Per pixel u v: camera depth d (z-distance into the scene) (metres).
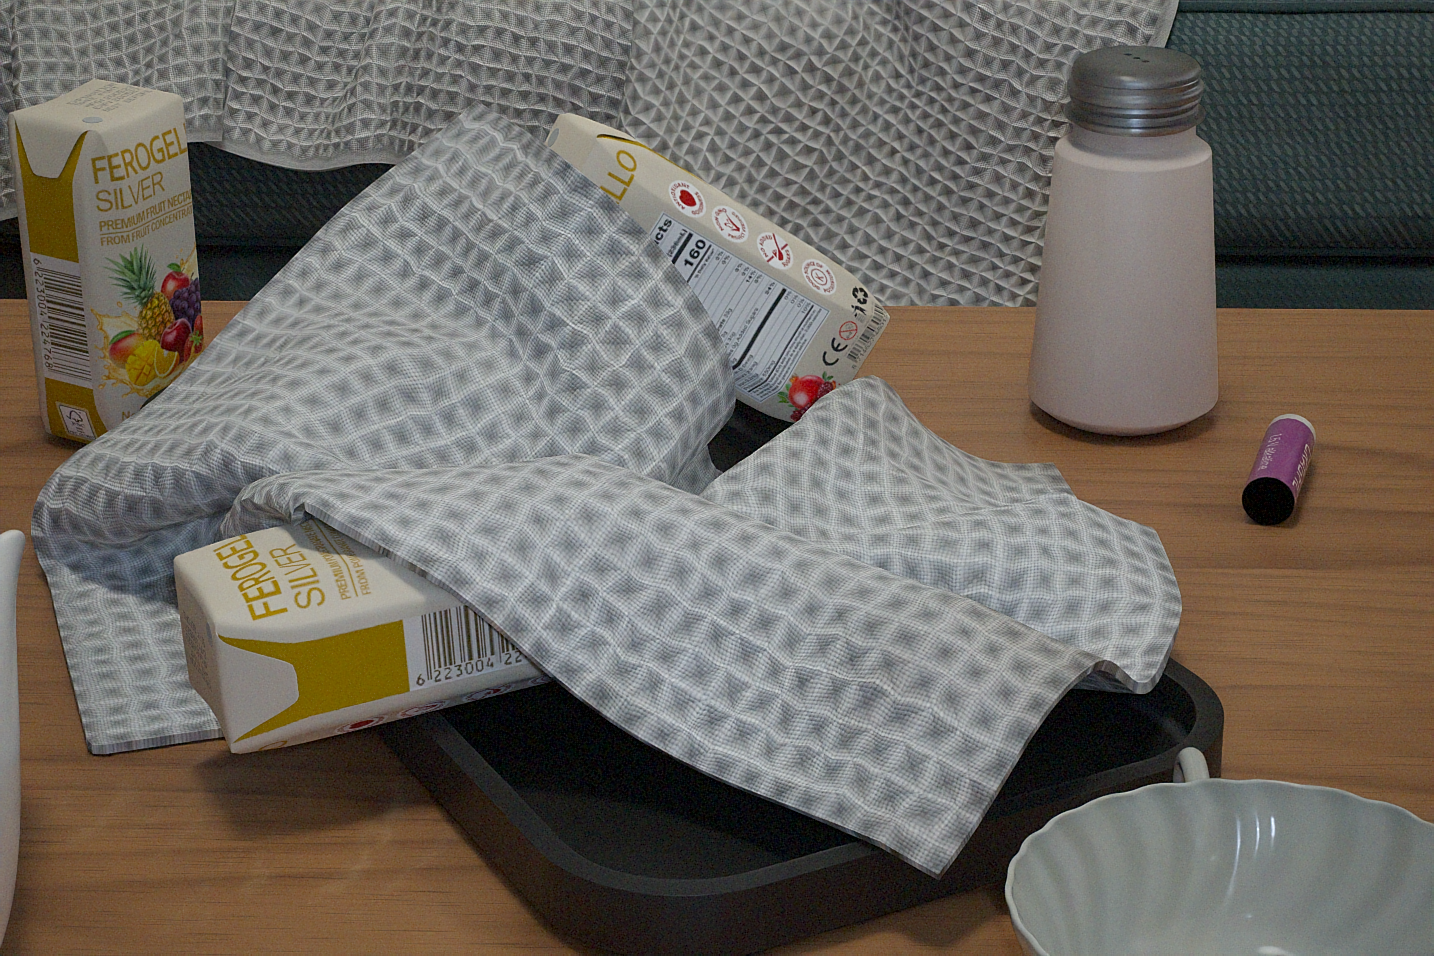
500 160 0.824
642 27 1.378
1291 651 0.760
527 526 0.684
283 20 1.412
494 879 0.663
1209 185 0.871
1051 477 0.856
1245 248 1.433
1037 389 0.897
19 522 0.844
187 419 0.787
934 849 0.630
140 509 0.777
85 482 0.794
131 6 1.416
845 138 1.420
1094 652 0.721
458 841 0.678
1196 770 0.623
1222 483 0.858
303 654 0.666
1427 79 1.385
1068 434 0.894
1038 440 0.890
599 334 0.786
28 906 0.655
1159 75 0.852
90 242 0.856
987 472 0.852
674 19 1.391
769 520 0.775
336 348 0.792
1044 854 0.596
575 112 1.416
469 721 0.717
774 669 0.669
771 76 1.401
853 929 0.642
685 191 0.808
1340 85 1.389
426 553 0.674
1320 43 1.383
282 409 0.767
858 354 0.842
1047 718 0.715
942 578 0.729
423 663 0.679
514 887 0.659
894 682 0.653
